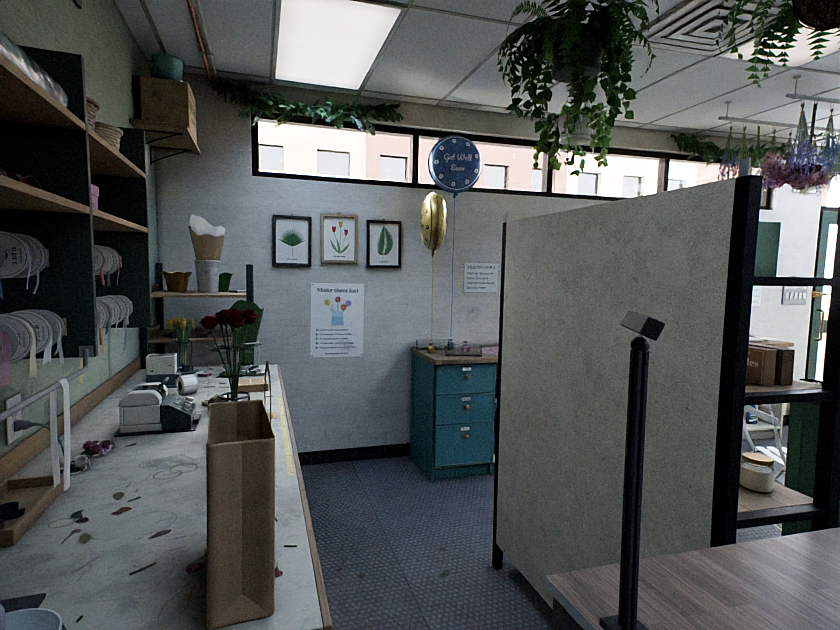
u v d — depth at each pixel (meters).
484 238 4.189
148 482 1.398
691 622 0.876
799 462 2.568
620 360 1.685
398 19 2.631
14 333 1.027
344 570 2.568
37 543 1.096
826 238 5.278
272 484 0.852
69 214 1.302
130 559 1.036
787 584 0.996
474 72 3.324
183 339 2.817
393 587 2.439
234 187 3.603
